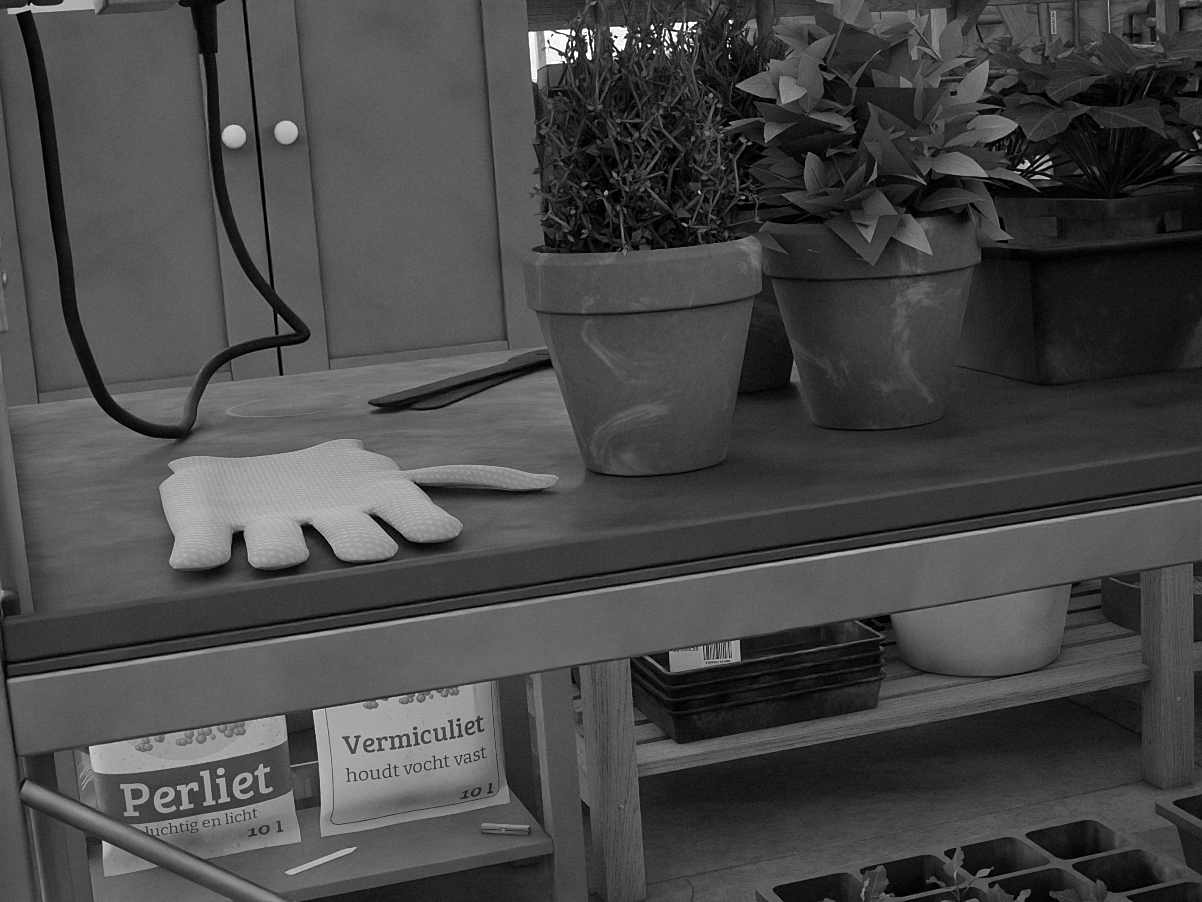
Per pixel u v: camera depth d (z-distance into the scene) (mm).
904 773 3143
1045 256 879
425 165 2386
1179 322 923
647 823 3009
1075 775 3075
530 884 2806
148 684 571
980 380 944
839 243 797
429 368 1132
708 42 970
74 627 561
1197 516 682
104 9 979
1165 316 919
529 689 3166
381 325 2401
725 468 771
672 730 2787
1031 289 900
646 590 618
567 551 607
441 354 2424
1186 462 677
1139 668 2970
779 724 2827
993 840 1279
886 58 826
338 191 2356
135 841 577
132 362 2310
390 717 2623
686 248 734
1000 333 938
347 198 2361
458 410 967
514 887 2799
